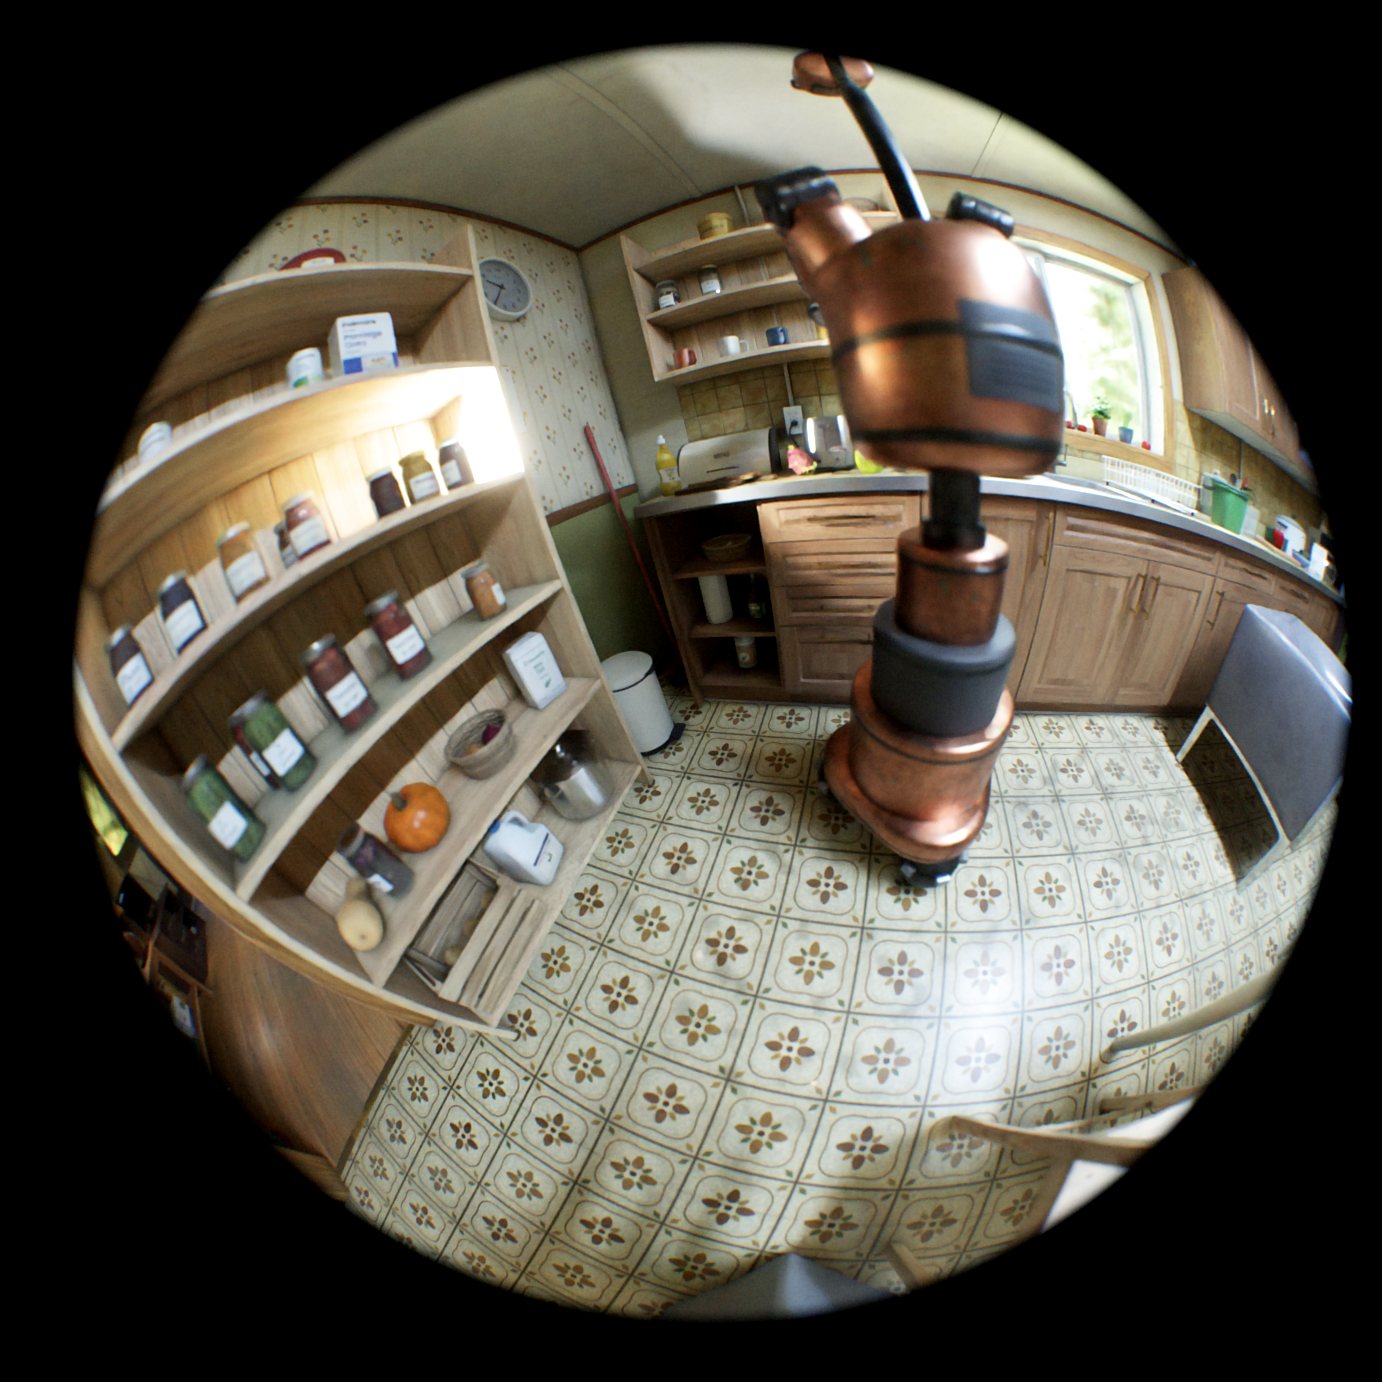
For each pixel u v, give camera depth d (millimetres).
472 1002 542
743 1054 563
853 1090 433
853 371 370
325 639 389
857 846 965
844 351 359
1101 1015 291
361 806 588
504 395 601
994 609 507
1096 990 353
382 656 661
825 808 1101
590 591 1430
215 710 259
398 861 530
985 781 664
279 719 324
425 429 649
